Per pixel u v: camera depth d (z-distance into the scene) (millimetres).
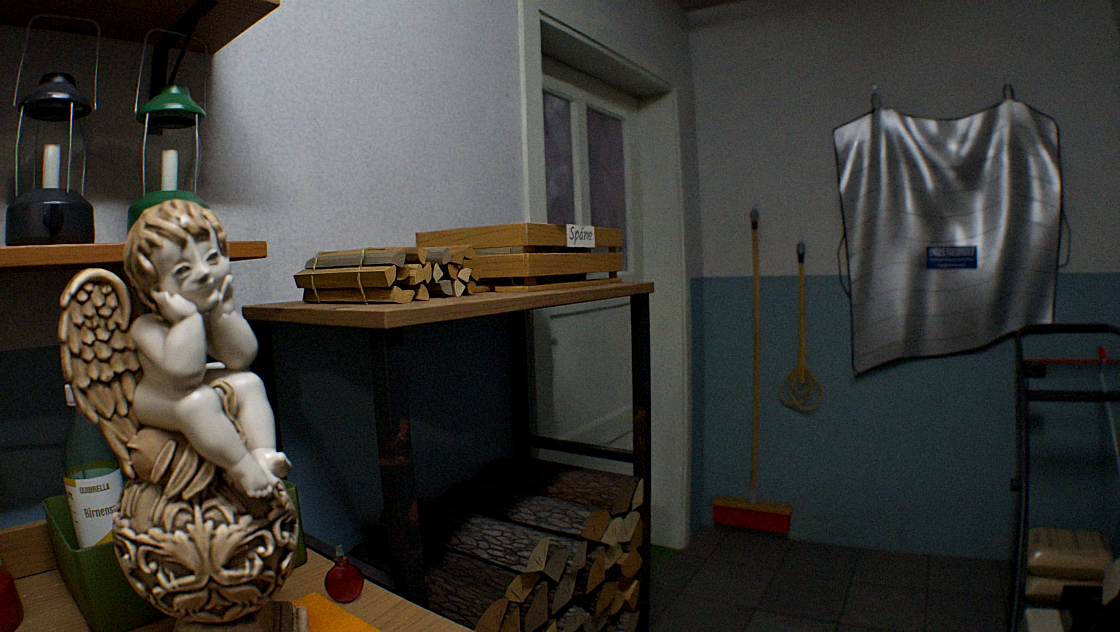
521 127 1453
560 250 1115
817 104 2169
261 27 858
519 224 931
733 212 2413
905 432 2039
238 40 825
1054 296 1671
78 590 453
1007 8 1674
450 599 818
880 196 2001
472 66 1299
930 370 1978
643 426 1190
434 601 821
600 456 1258
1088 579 1325
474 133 1309
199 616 389
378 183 1085
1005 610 1471
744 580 2029
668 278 2316
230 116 826
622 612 1183
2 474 530
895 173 1979
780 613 1771
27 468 561
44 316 596
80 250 495
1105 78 1482
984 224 1803
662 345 2347
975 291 1819
